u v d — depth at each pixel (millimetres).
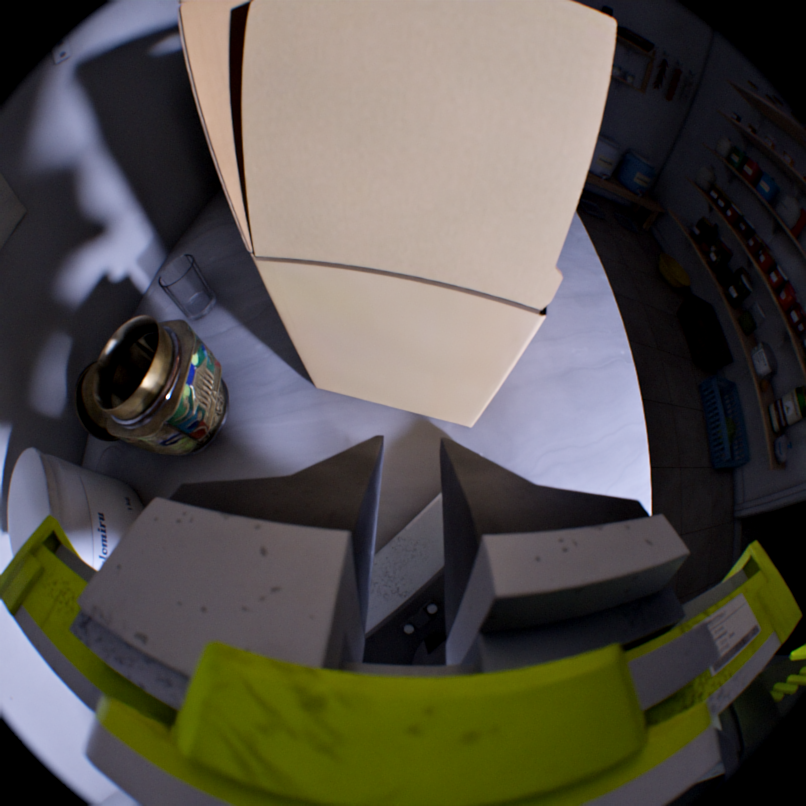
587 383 255
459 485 64
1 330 88
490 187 73
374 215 92
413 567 190
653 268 1559
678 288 1473
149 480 221
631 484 221
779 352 646
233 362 261
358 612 50
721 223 905
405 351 164
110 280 236
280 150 72
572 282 300
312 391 251
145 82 108
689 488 1019
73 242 156
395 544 195
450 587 62
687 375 1243
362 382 216
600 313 286
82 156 104
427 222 90
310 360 205
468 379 172
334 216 95
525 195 71
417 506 220
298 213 96
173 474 224
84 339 215
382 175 78
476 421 242
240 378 256
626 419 242
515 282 101
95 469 220
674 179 1223
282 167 78
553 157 57
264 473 227
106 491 165
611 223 1716
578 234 338
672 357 1281
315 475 65
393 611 178
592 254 323
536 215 76
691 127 697
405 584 185
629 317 1362
